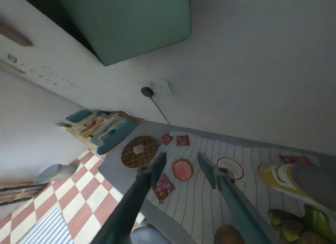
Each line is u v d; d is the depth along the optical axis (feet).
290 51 0.412
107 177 0.981
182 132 1.224
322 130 0.765
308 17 0.322
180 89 0.899
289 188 0.469
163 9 0.306
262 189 0.630
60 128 3.910
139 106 1.732
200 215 0.605
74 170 3.949
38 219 2.843
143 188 0.216
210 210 0.612
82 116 2.950
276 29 0.369
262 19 0.358
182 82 0.805
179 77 0.765
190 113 1.292
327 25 0.323
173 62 0.657
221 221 0.565
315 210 0.420
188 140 1.075
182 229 0.579
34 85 3.144
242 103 0.793
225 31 0.423
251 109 0.822
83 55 0.921
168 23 0.329
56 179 3.445
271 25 0.364
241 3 0.341
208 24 0.421
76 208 2.827
